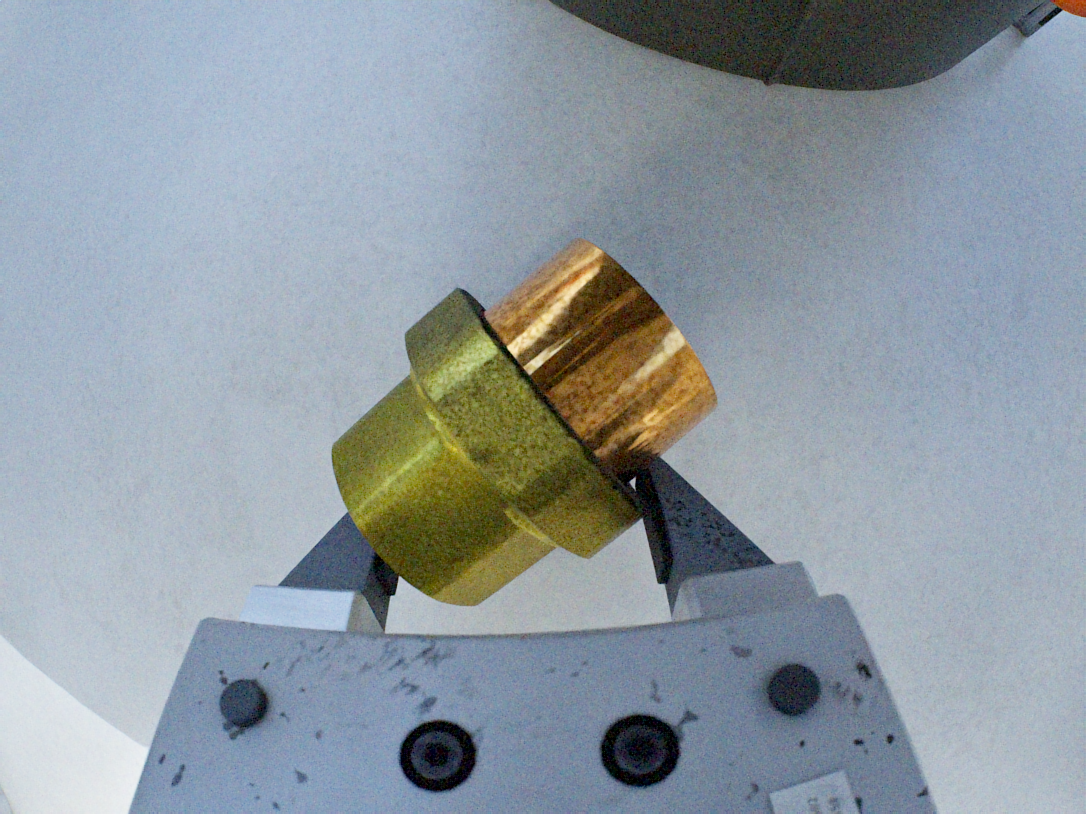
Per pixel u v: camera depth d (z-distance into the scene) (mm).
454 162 140
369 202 143
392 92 144
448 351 81
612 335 81
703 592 75
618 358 81
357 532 94
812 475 125
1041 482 113
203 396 148
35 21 193
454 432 77
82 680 155
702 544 87
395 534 83
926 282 122
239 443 145
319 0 151
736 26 103
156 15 166
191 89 157
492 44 141
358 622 74
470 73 141
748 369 128
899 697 117
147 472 150
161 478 149
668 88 134
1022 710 108
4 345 168
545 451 75
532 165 137
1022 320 117
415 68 144
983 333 119
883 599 120
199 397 148
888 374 123
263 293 146
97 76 169
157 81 161
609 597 130
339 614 74
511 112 139
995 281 118
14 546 163
